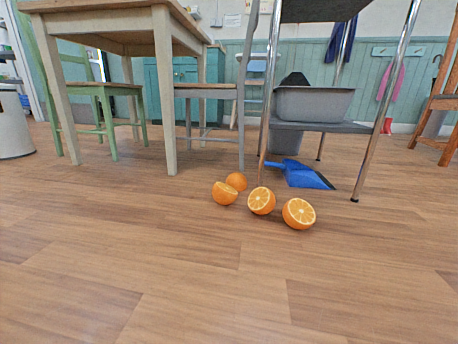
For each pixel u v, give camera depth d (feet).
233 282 1.422
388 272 1.525
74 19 2.654
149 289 1.355
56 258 1.582
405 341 1.083
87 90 3.422
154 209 2.294
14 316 1.160
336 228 2.035
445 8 6.240
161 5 2.350
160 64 2.605
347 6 2.709
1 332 1.079
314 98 2.485
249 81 6.732
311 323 1.170
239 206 2.401
